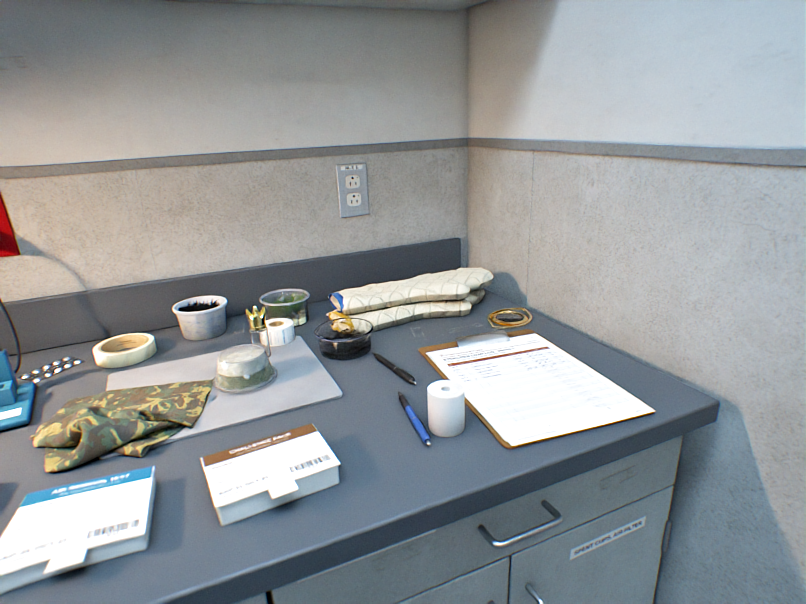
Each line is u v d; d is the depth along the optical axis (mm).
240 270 1097
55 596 464
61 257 970
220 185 1048
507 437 652
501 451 635
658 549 861
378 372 844
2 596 473
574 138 931
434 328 1011
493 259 1234
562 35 911
